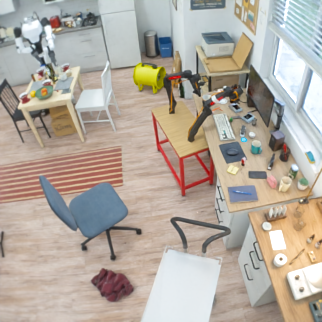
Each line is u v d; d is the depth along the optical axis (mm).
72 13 4433
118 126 3686
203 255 1516
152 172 3107
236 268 2299
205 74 3755
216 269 1437
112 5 3970
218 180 2278
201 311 1267
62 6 4290
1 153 3312
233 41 3141
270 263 1460
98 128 3661
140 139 3498
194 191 2918
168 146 3406
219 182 2247
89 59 4588
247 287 2042
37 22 3166
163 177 3055
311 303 1250
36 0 4073
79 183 2973
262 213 1705
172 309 1274
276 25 2284
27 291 2047
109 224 2099
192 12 3194
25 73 4443
